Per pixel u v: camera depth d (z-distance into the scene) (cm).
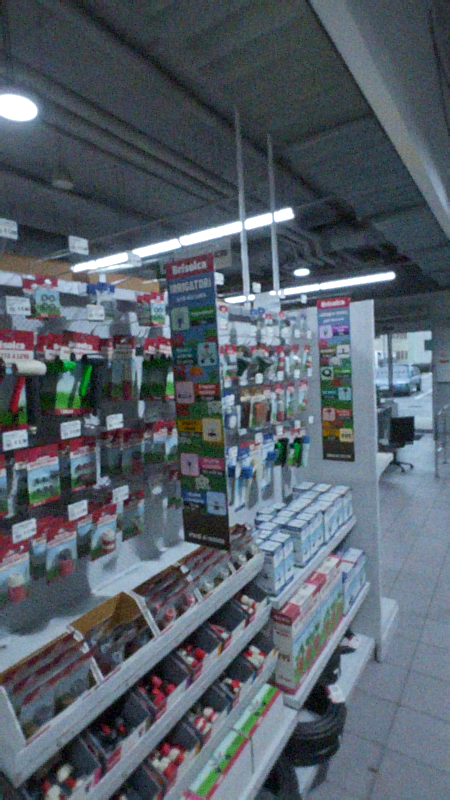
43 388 115.6
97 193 599.3
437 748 205.1
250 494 233.4
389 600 304.5
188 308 130.0
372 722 221.8
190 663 140.6
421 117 277.9
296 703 174.6
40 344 118.0
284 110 226.0
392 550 415.9
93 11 308.1
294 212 434.5
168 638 126.7
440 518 489.2
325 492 250.9
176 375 135.2
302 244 760.4
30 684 94.9
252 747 147.6
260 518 212.3
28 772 90.6
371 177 317.0
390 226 440.1
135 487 162.2
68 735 98.7
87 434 138.1
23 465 114.4
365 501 259.1
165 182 466.9
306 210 742.2
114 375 130.2
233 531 166.8
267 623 180.4
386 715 225.6
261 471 218.5
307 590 192.8
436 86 333.8
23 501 114.8
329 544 225.2
